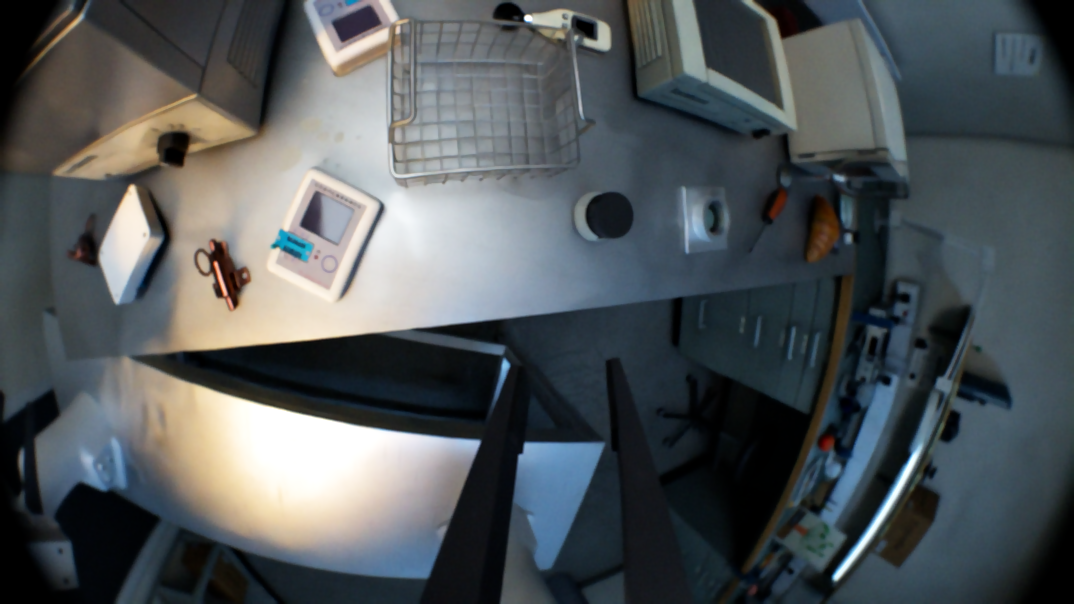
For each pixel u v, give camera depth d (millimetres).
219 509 300
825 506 949
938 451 545
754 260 413
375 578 1187
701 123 332
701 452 1891
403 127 216
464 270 267
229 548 755
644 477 80
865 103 247
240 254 189
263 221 193
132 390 215
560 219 290
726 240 372
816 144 347
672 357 1569
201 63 75
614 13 263
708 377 1729
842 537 669
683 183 336
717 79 230
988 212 348
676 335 1519
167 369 259
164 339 161
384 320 249
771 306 940
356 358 1015
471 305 275
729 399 1776
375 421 420
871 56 207
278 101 175
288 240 190
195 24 55
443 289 264
